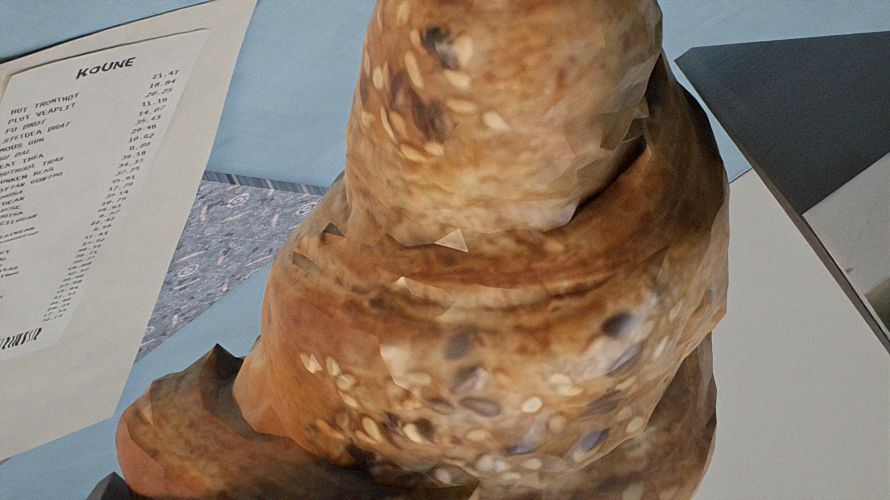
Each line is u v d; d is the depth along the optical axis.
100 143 0.422
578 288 0.146
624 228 0.146
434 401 0.150
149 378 0.639
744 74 0.146
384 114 0.142
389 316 0.150
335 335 0.153
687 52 0.167
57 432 0.627
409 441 0.155
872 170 0.107
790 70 0.138
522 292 0.145
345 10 0.434
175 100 0.425
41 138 0.403
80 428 0.639
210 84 0.430
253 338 0.660
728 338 0.821
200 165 0.467
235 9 0.402
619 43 0.132
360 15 0.441
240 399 0.175
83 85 0.393
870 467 0.784
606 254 0.145
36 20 0.360
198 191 0.484
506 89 0.132
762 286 0.814
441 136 0.138
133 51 0.393
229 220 0.518
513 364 0.147
